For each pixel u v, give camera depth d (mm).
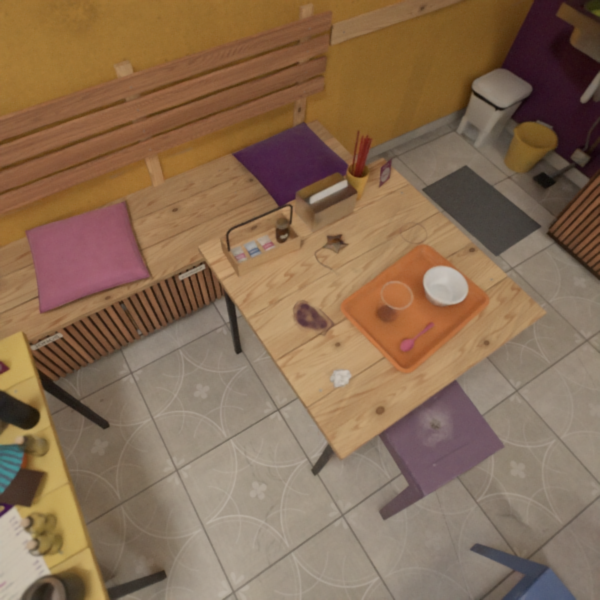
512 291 1168
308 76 1720
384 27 1782
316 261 1206
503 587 1464
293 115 1893
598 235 1938
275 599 1439
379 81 2023
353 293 1132
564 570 1491
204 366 1841
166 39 1347
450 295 1149
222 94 1572
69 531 871
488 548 1428
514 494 1609
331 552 1508
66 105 1302
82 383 1796
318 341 1086
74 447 1669
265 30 1505
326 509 1575
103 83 1323
